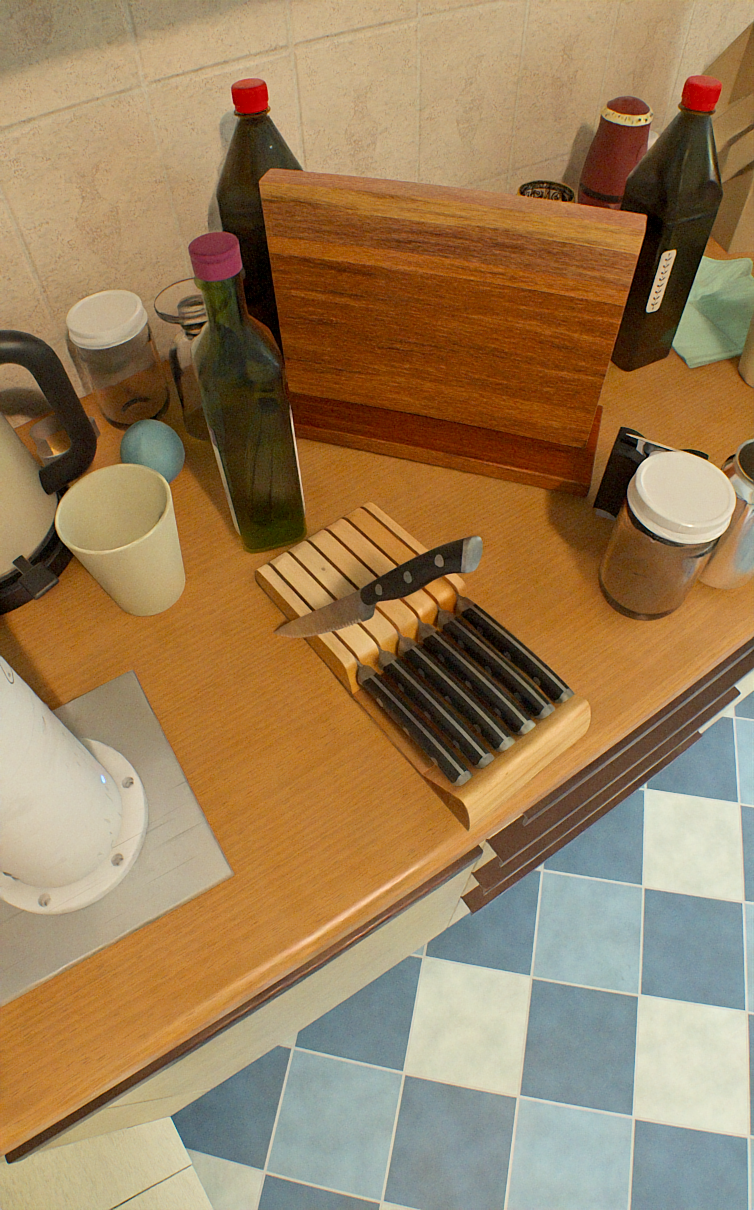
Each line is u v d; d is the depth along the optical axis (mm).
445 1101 1116
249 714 533
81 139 563
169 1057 462
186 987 428
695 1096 1095
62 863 419
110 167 593
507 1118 1096
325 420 680
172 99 580
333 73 639
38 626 585
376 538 577
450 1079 1134
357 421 677
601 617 567
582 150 883
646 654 546
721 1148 1049
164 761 505
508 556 605
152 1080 644
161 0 518
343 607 485
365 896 456
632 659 545
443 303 568
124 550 493
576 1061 1138
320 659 557
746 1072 1109
